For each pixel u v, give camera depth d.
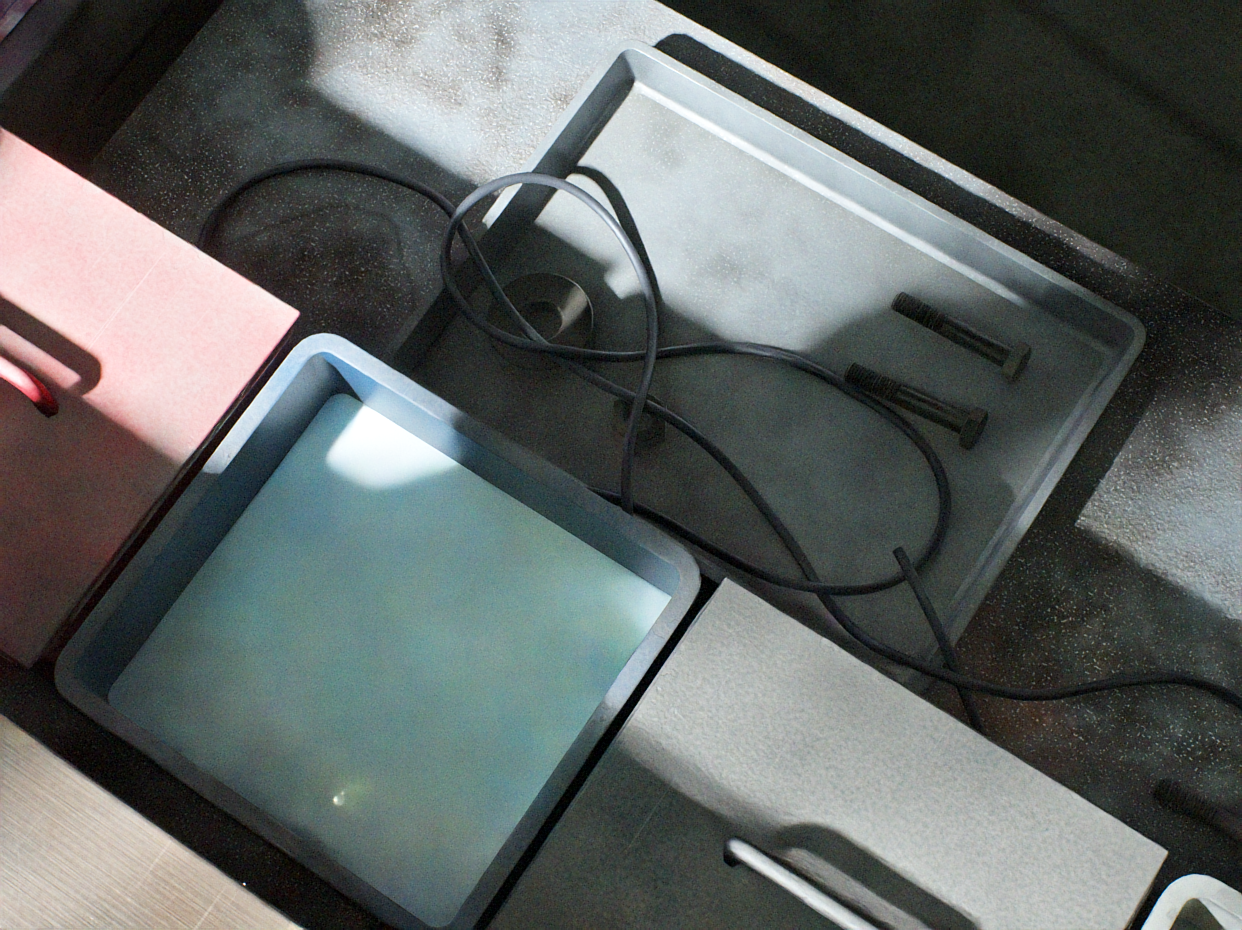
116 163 1.058
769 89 1.054
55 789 0.664
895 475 0.980
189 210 1.047
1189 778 0.926
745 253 1.022
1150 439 0.981
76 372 0.863
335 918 0.925
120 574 0.837
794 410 0.993
